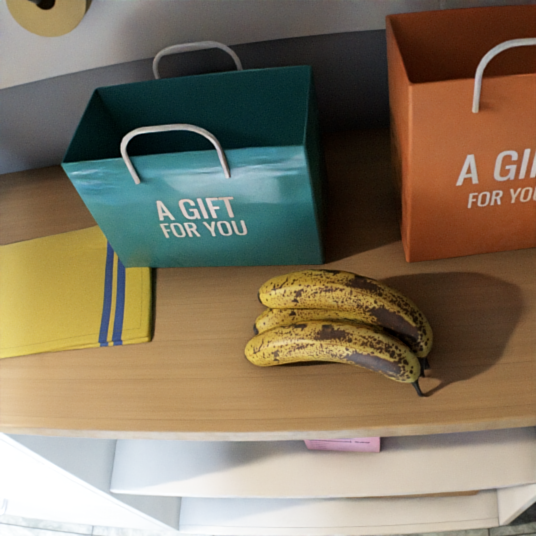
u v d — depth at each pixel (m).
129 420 0.564
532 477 0.838
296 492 0.895
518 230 0.573
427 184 0.513
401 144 0.519
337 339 0.505
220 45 0.541
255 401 0.556
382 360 0.498
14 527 1.403
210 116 0.617
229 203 0.558
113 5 0.581
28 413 0.586
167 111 0.614
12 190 0.800
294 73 0.559
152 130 0.476
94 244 0.700
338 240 0.649
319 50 0.643
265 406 0.551
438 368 0.543
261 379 0.568
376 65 0.656
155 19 0.599
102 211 0.583
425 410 0.522
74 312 0.649
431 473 0.875
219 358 0.589
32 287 0.682
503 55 0.514
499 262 0.598
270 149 0.492
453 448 0.891
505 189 0.520
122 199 0.565
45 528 1.392
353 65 0.658
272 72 0.560
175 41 0.624
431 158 0.486
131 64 0.663
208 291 0.638
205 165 0.515
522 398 0.510
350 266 0.626
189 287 0.646
